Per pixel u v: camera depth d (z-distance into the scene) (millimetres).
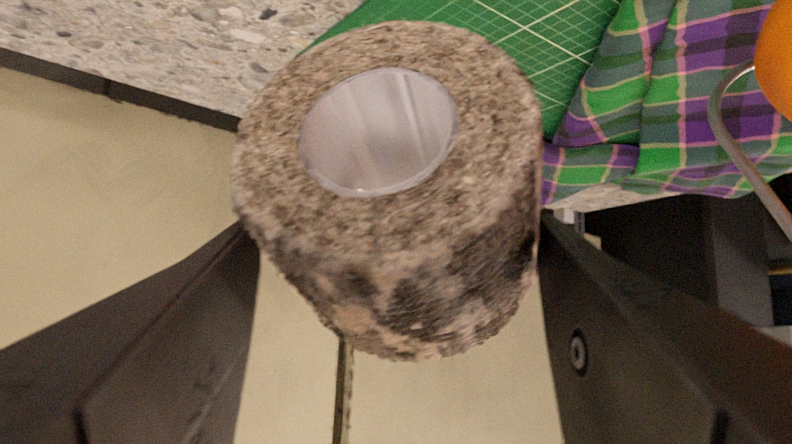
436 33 127
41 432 60
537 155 106
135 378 76
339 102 127
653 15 309
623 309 86
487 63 119
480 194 104
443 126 129
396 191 108
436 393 872
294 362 736
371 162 147
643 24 317
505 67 118
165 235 661
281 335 731
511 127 110
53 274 586
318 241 105
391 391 822
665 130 449
